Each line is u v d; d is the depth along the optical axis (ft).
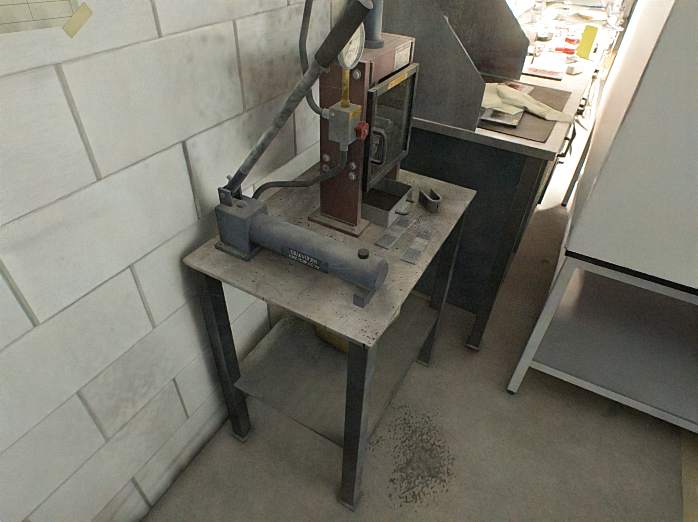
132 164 2.805
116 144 2.652
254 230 3.164
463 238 5.299
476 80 4.076
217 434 4.917
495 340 6.124
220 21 3.026
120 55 2.486
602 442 5.009
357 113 2.985
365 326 2.843
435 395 5.407
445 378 5.605
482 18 5.508
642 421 5.234
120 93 2.564
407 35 4.163
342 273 2.918
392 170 4.061
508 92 5.008
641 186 3.410
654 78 3.000
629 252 3.736
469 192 4.209
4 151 2.143
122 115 2.622
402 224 3.718
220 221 3.258
